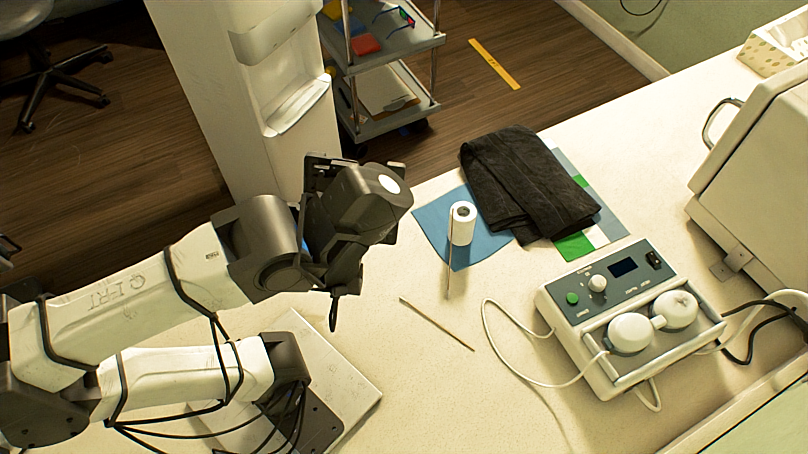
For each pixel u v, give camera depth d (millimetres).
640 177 991
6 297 419
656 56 2391
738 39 2002
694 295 760
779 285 807
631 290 788
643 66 2470
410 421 746
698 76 1151
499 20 2736
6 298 418
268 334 647
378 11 2001
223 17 1173
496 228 919
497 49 2603
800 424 412
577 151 1029
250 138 1549
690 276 871
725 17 2012
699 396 760
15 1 2075
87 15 2813
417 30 1932
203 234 433
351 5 2025
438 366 791
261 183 1752
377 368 790
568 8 2761
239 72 1310
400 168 571
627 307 756
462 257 896
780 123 697
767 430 481
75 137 2299
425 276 877
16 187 2144
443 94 2423
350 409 745
